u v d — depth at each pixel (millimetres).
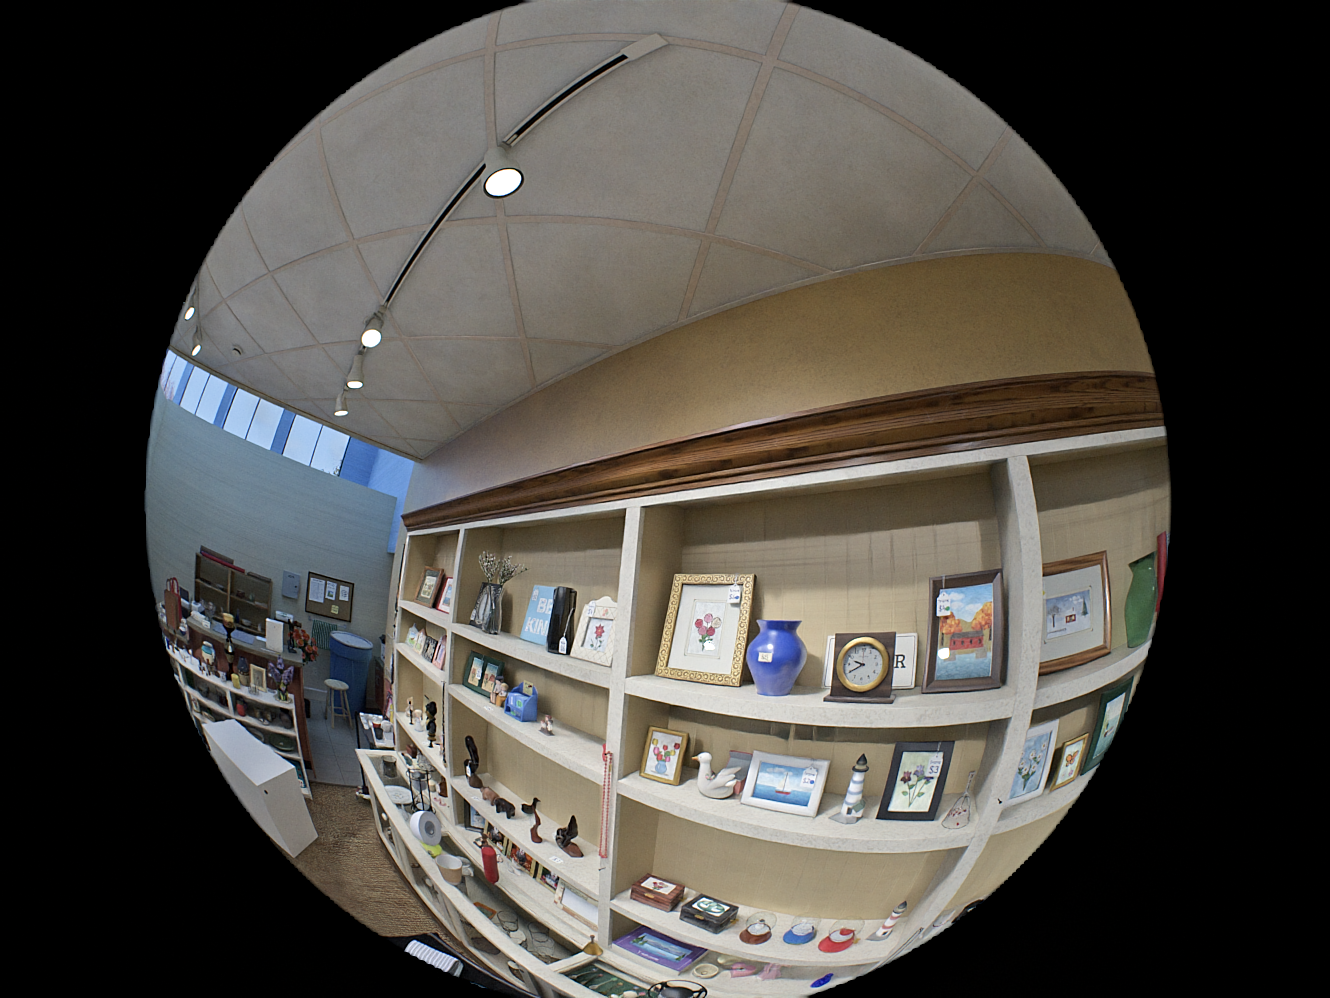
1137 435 199
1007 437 435
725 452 750
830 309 953
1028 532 387
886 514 733
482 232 875
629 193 777
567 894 719
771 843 620
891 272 845
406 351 1440
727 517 978
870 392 830
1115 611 277
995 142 231
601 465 939
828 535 806
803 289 1027
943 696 461
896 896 349
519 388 1790
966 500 621
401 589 1856
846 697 547
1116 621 266
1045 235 404
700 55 346
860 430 592
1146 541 216
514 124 525
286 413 4985
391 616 2522
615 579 1146
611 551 1187
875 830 400
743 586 846
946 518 643
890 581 691
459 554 1414
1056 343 485
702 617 870
